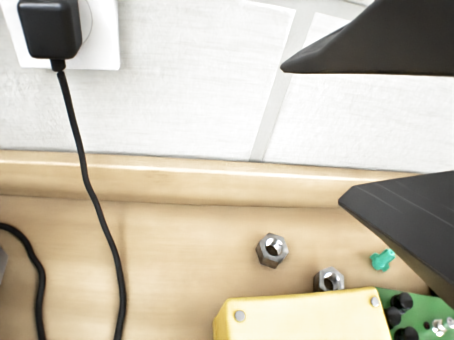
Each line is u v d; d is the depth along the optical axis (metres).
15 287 0.243
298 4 0.199
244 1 0.195
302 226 0.353
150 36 0.208
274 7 0.200
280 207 0.363
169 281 0.283
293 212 0.363
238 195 0.334
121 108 0.255
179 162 0.298
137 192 0.313
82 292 0.258
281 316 0.209
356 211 0.128
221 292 0.287
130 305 0.261
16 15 0.166
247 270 0.306
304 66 0.093
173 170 0.293
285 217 0.356
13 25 0.171
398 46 0.055
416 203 0.114
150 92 0.246
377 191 0.129
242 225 0.338
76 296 0.254
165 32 0.207
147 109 0.259
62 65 0.183
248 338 0.196
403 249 0.105
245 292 0.291
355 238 0.356
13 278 0.248
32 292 0.245
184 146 0.299
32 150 0.279
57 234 0.286
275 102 0.268
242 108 0.269
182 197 0.327
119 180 0.295
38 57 0.169
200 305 0.275
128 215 0.318
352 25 0.063
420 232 0.104
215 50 0.223
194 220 0.330
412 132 0.311
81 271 0.269
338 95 0.265
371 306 0.225
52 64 0.179
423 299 0.279
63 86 0.200
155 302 0.268
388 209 0.120
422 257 0.097
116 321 0.249
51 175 0.279
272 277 0.306
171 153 0.305
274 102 0.268
